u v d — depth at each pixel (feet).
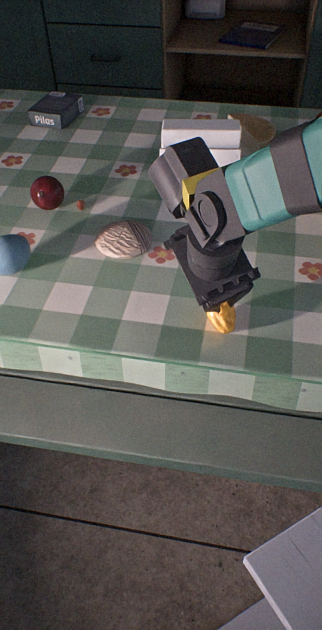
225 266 1.776
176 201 1.676
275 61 8.732
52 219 2.992
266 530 4.173
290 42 7.228
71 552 4.079
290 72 8.813
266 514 4.264
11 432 3.183
